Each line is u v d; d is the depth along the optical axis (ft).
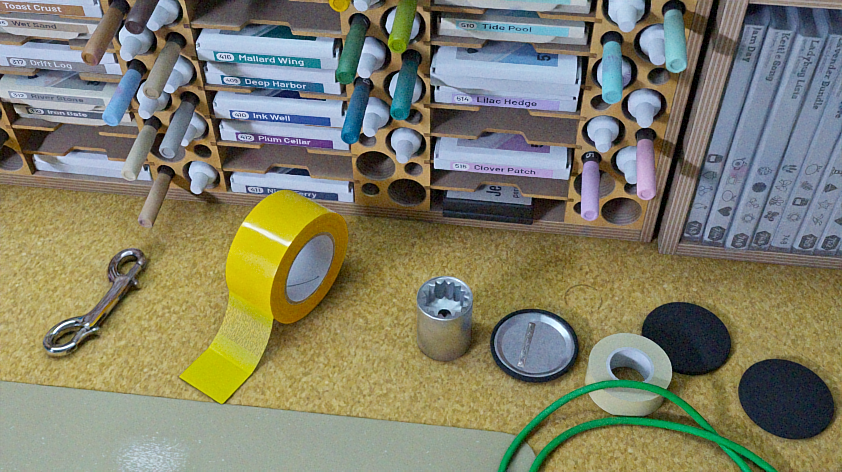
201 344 2.106
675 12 1.788
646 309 2.160
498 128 2.138
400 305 2.174
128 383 2.040
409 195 2.336
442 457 1.912
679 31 1.747
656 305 2.167
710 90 1.902
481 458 1.910
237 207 2.385
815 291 2.190
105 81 2.145
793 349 2.083
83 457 1.919
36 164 2.403
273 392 2.022
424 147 2.182
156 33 2.021
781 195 2.081
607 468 1.896
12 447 1.936
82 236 2.325
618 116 2.023
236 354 2.073
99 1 1.982
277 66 2.067
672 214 2.169
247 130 2.209
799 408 1.960
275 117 2.144
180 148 2.337
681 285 2.206
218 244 2.303
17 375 2.056
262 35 2.004
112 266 2.221
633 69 1.980
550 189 2.241
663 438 1.940
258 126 2.196
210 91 2.164
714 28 1.841
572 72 1.914
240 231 1.994
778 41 1.800
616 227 2.272
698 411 1.981
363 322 2.143
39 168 2.412
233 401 2.008
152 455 1.919
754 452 1.917
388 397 2.011
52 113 2.250
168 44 1.999
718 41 1.816
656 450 1.922
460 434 1.946
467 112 2.175
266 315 2.032
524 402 2.000
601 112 2.021
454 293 2.049
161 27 2.007
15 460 1.916
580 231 2.297
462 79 1.955
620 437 1.942
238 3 2.040
